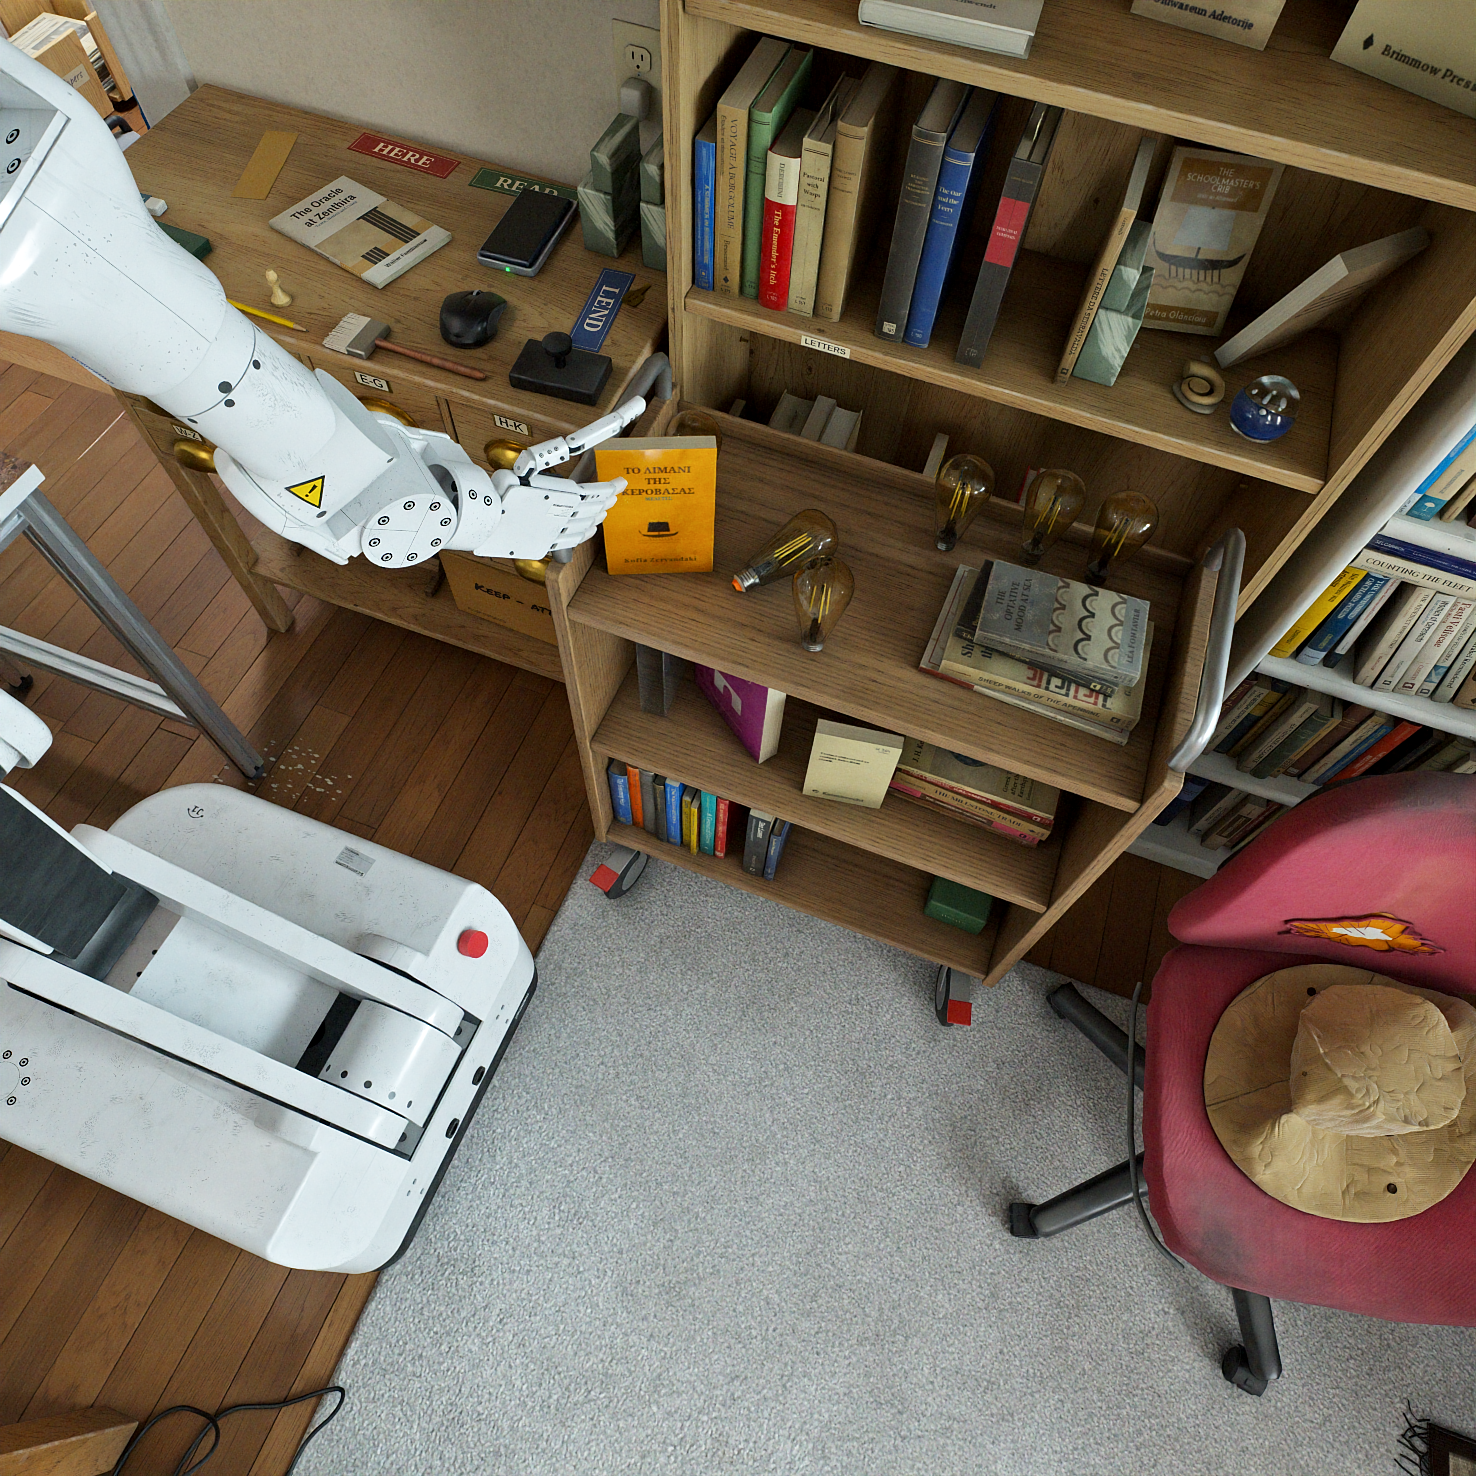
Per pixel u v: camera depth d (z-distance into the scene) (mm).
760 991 1727
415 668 2014
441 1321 1464
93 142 491
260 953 1365
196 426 613
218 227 1330
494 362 1234
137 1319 1449
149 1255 1489
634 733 1394
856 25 886
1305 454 1107
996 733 1065
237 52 1460
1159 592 1178
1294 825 1127
